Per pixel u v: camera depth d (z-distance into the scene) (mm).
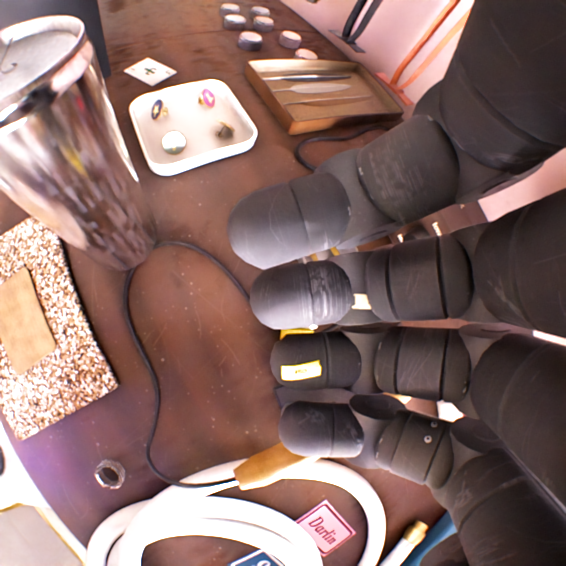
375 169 50
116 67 206
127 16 232
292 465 122
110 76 201
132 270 170
